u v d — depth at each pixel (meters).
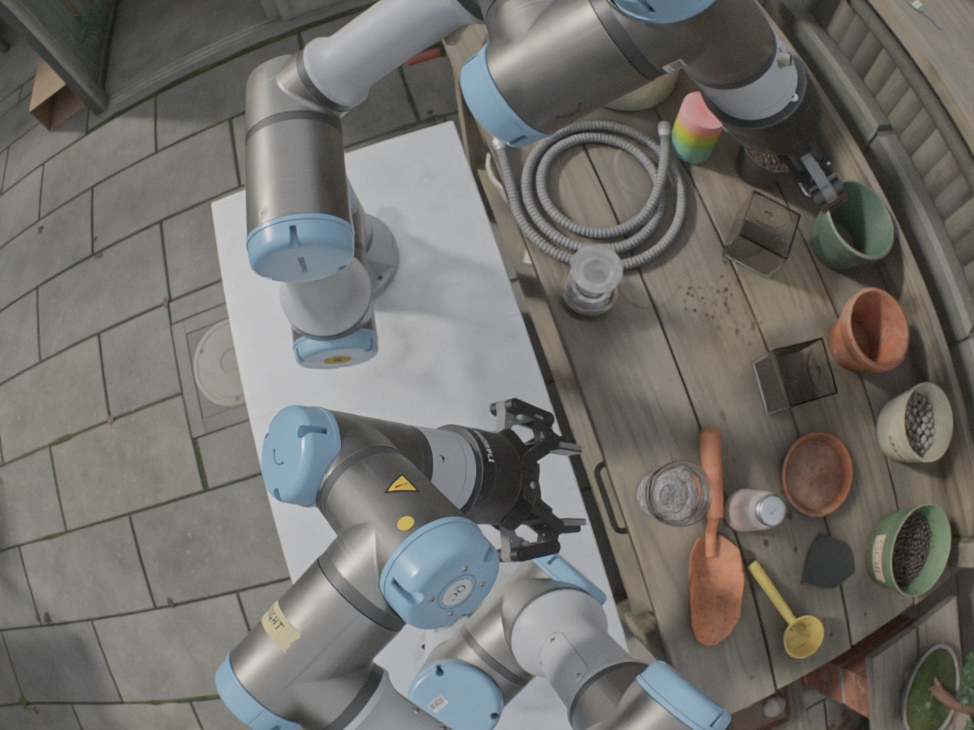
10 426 1.742
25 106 2.074
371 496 0.334
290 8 1.945
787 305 0.825
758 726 1.073
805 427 0.789
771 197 0.860
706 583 0.748
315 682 0.305
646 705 0.340
